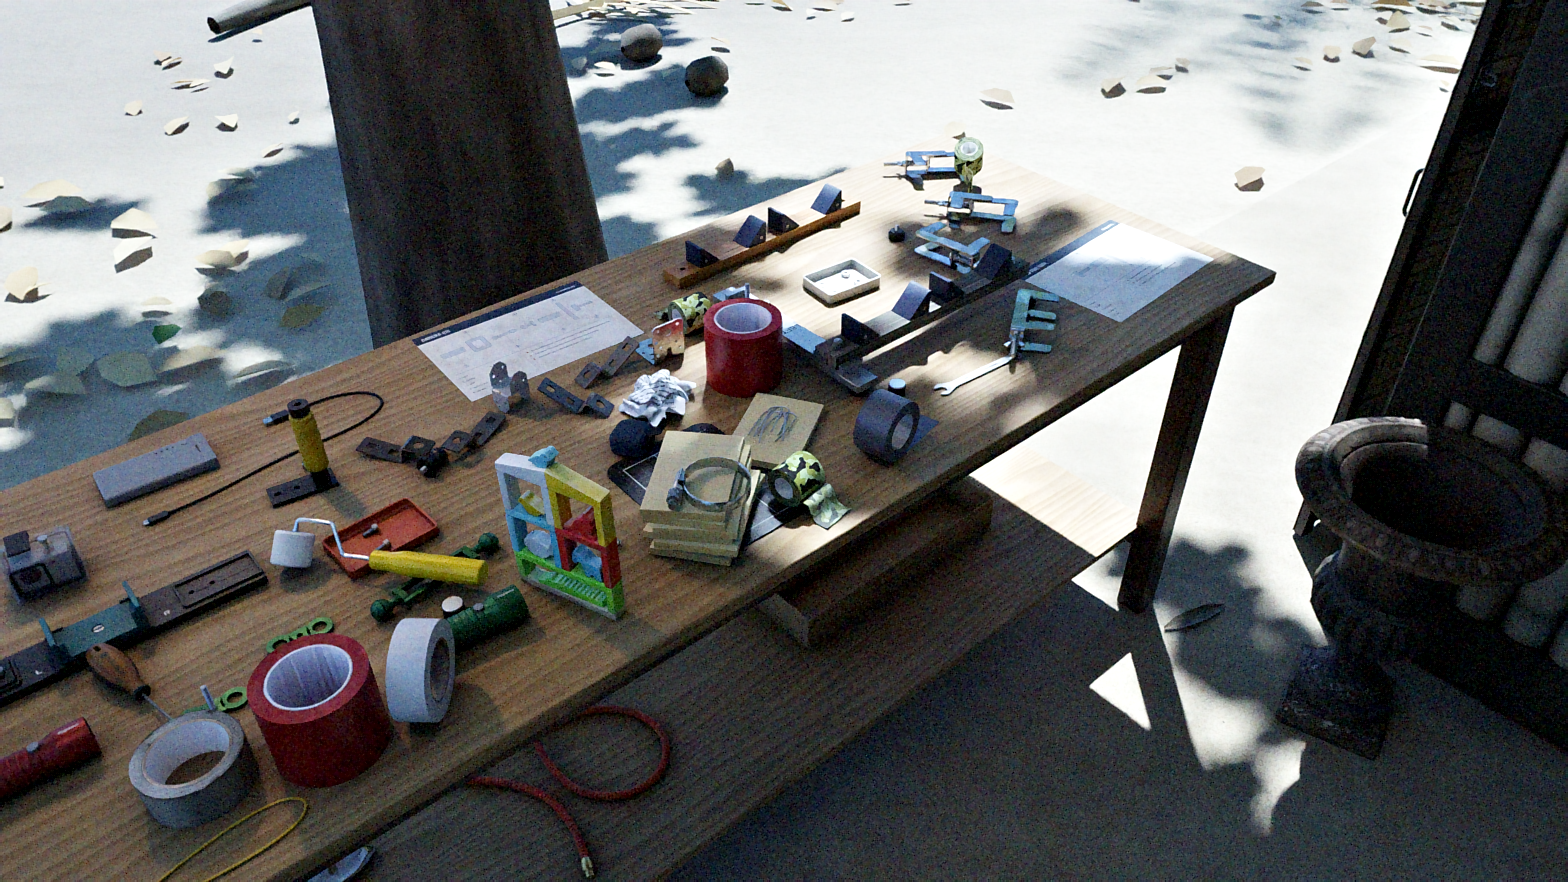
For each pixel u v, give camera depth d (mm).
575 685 1230
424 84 2225
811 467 1443
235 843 1079
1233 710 2199
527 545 1314
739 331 1695
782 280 1922
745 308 1671
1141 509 2267
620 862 1702
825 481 1502
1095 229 2065
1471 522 1922
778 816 2016
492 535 1386
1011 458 2465
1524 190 1792
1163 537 2279
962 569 2195
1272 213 3871
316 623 1298
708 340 1625
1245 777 2078
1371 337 2254
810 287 1884
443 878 1682
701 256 1898
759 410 1608
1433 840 1975
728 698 1947
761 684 1971
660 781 1815
